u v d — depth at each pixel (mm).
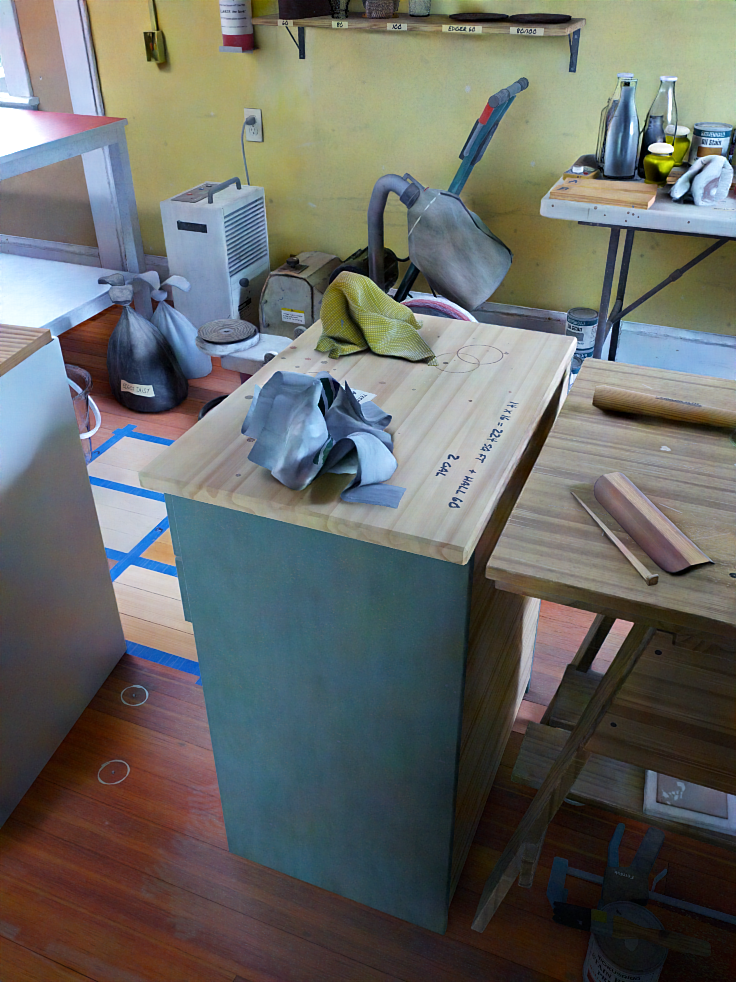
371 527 981
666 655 956
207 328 2718
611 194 2296
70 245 3814
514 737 1734
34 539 1540
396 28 2554
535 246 3034
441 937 1395
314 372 1313
